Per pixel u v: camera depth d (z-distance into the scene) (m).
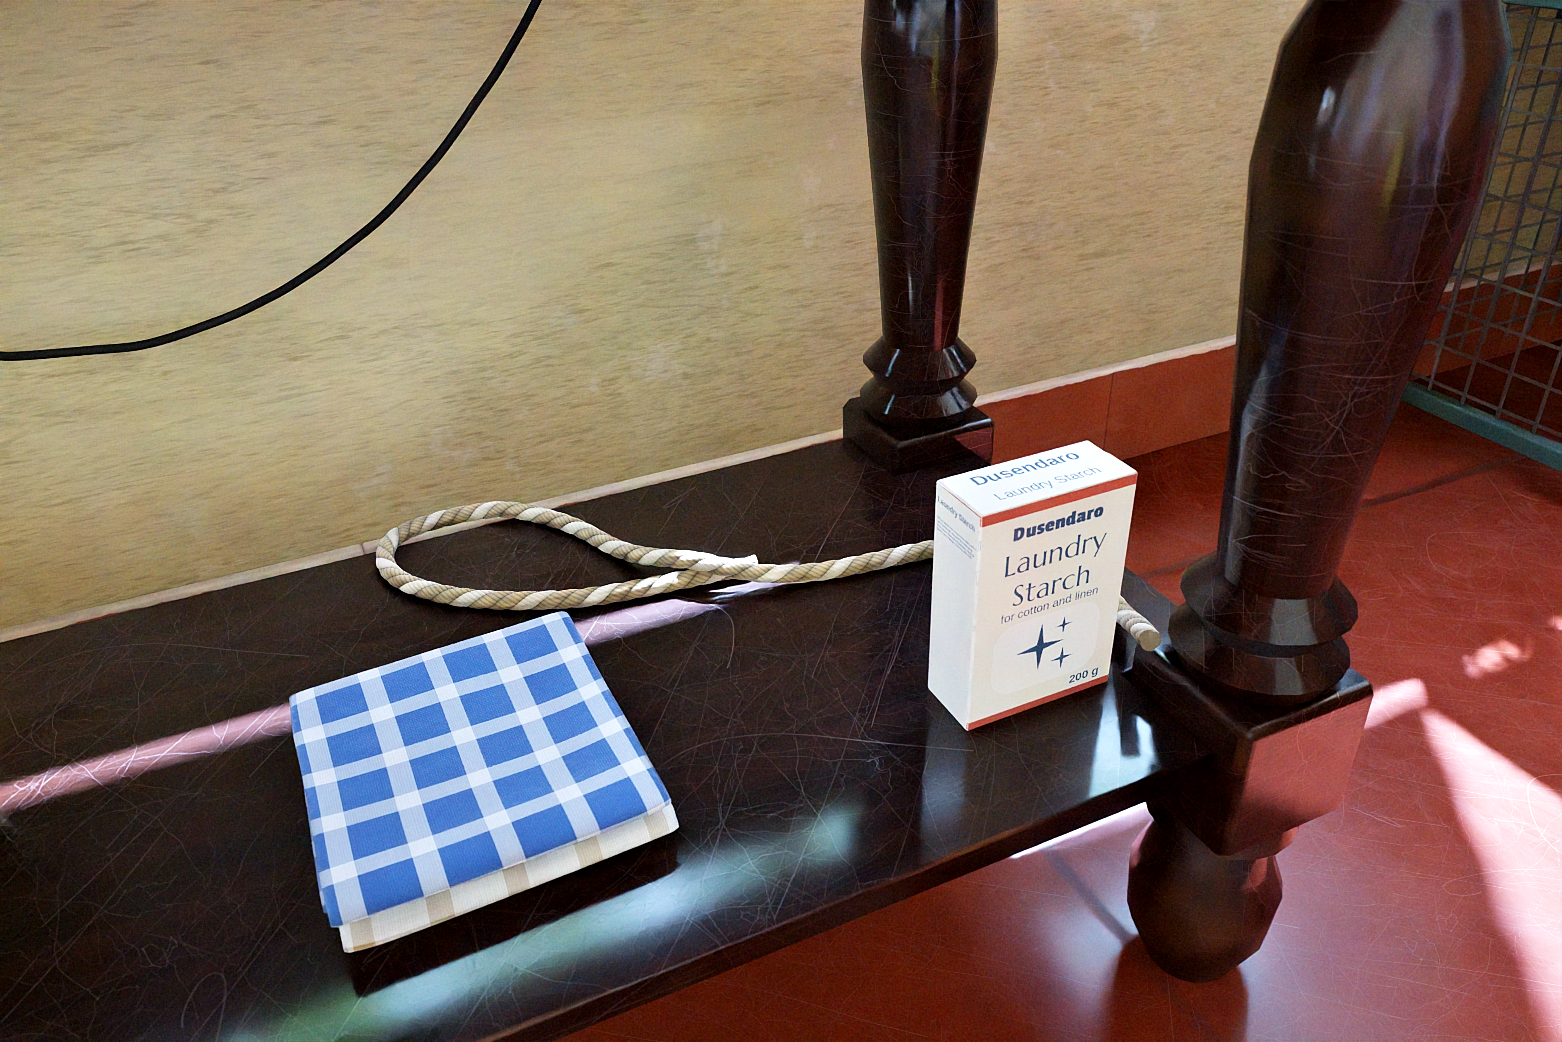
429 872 0.485
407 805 0.522
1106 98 1.036
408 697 0.587
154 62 0.725
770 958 0.712
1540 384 1.121
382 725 0.571
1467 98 0.412
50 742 0.606
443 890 0.486
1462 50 0.405
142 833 0.547
